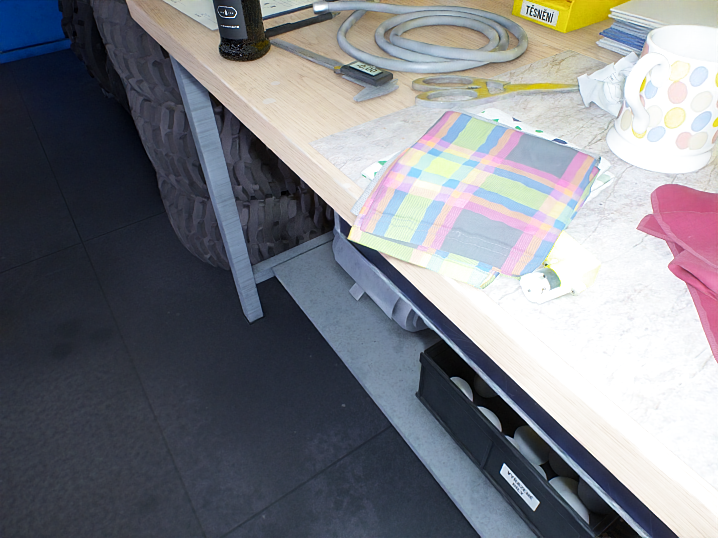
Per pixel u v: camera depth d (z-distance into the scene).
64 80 2.714
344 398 1.280
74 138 2.262
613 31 0.638
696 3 0.626
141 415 1.259
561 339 0.317
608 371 0.300
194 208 1.467
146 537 1.055
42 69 2.827
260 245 1.511
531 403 0.441
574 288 0.329
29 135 2.292
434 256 0.368
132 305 1.527
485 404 1.046
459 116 0.447
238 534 1.055
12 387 1.328
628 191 0.427
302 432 1.216
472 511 0.906
